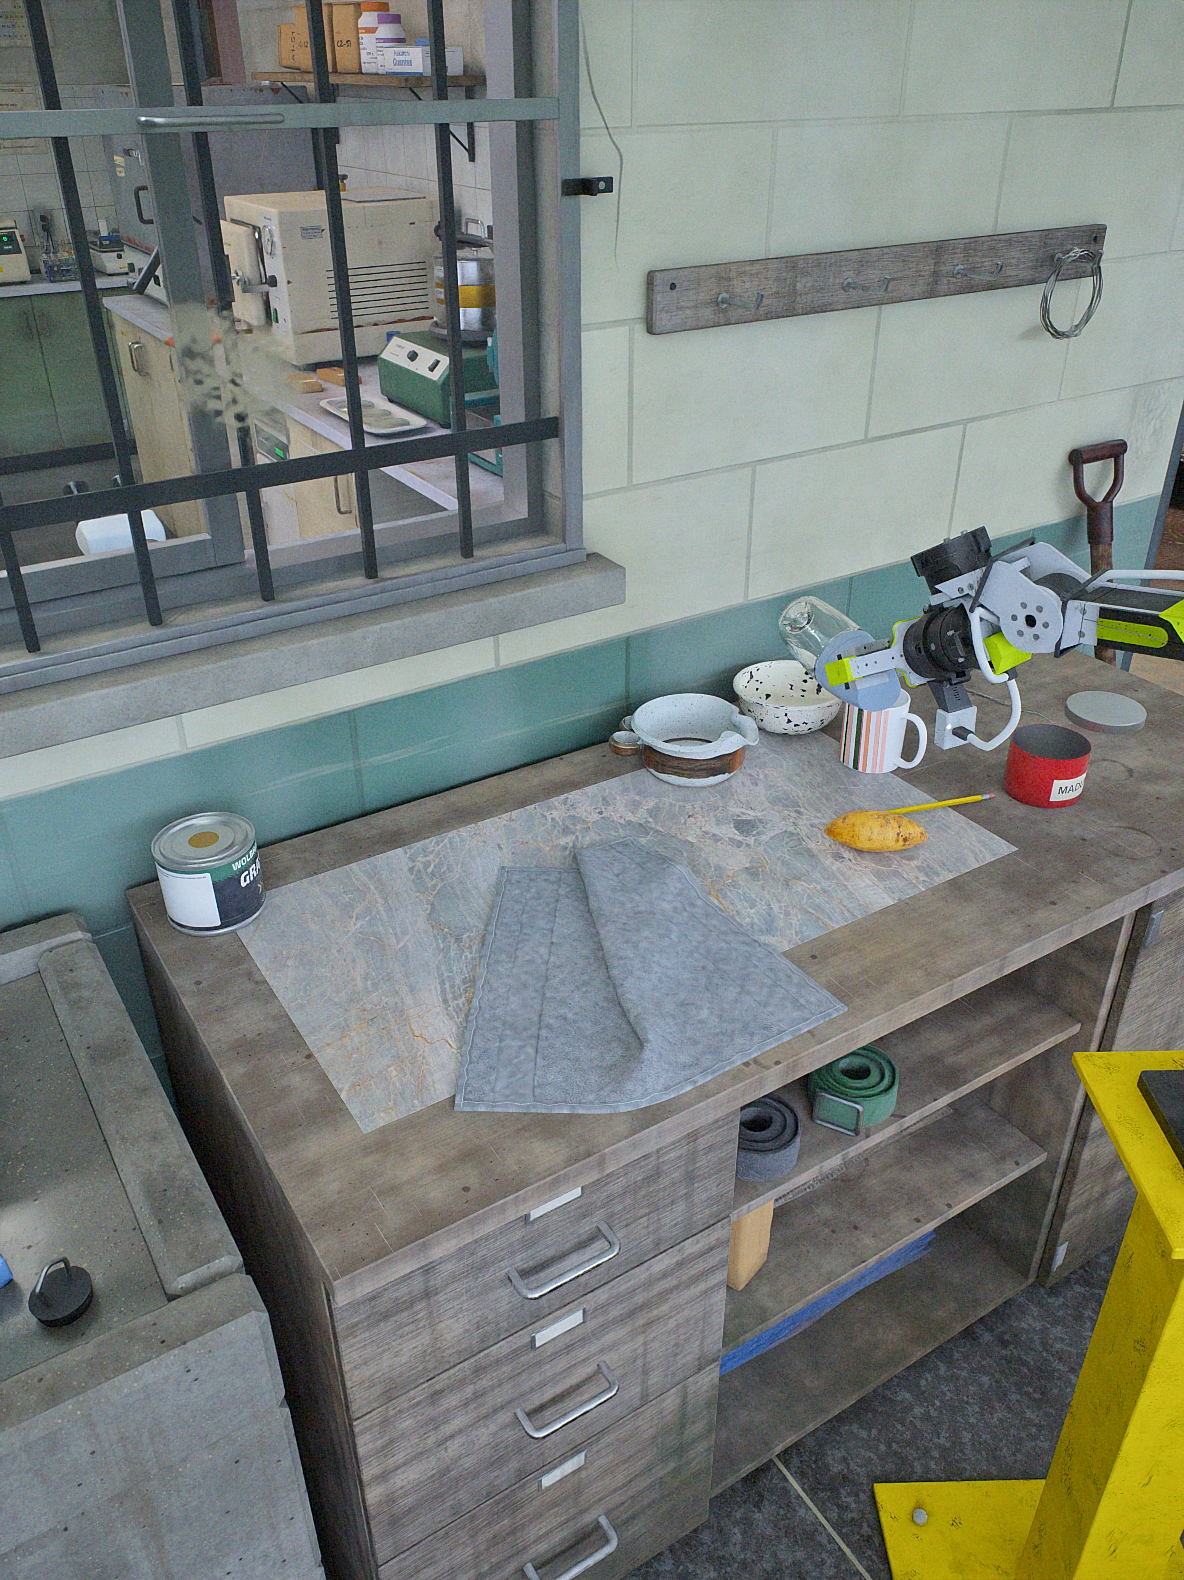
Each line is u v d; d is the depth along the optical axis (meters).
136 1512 0.949
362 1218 1.010
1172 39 1.730
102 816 1.375
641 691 1.726
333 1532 1.429
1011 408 1.881
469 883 1.414
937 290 1.674
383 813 1.546
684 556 1.662
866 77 1.490
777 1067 1.159
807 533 1.766
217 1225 1.008
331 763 1.505
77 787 1.345
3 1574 0.901
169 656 1.310
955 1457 1.718
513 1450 1.239
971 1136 1.751
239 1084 1.142
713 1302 1.326
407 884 1.413
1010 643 1.035
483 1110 1.111
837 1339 1.757
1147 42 1.707
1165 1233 0.996
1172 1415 1.202
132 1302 0.974
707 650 1.760
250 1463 0.997
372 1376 1.065
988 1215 1.877
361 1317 1.023
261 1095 1.130
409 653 1.415
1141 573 1.005
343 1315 1.010
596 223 1.385
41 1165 1.098
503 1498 1.269
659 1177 1.168
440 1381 1.122
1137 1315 1.188
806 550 1.779
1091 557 2.067
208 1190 1.046
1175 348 2.030
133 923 1.426
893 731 1.594
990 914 1.360
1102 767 1.636
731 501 1.665
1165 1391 1.182
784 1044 1.184
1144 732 1.719
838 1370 1.716
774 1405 1.672
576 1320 1.195
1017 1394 1.797
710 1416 1.437
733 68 1.392
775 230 1.515
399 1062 1.165
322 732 1.480
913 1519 1.630
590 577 1.507
